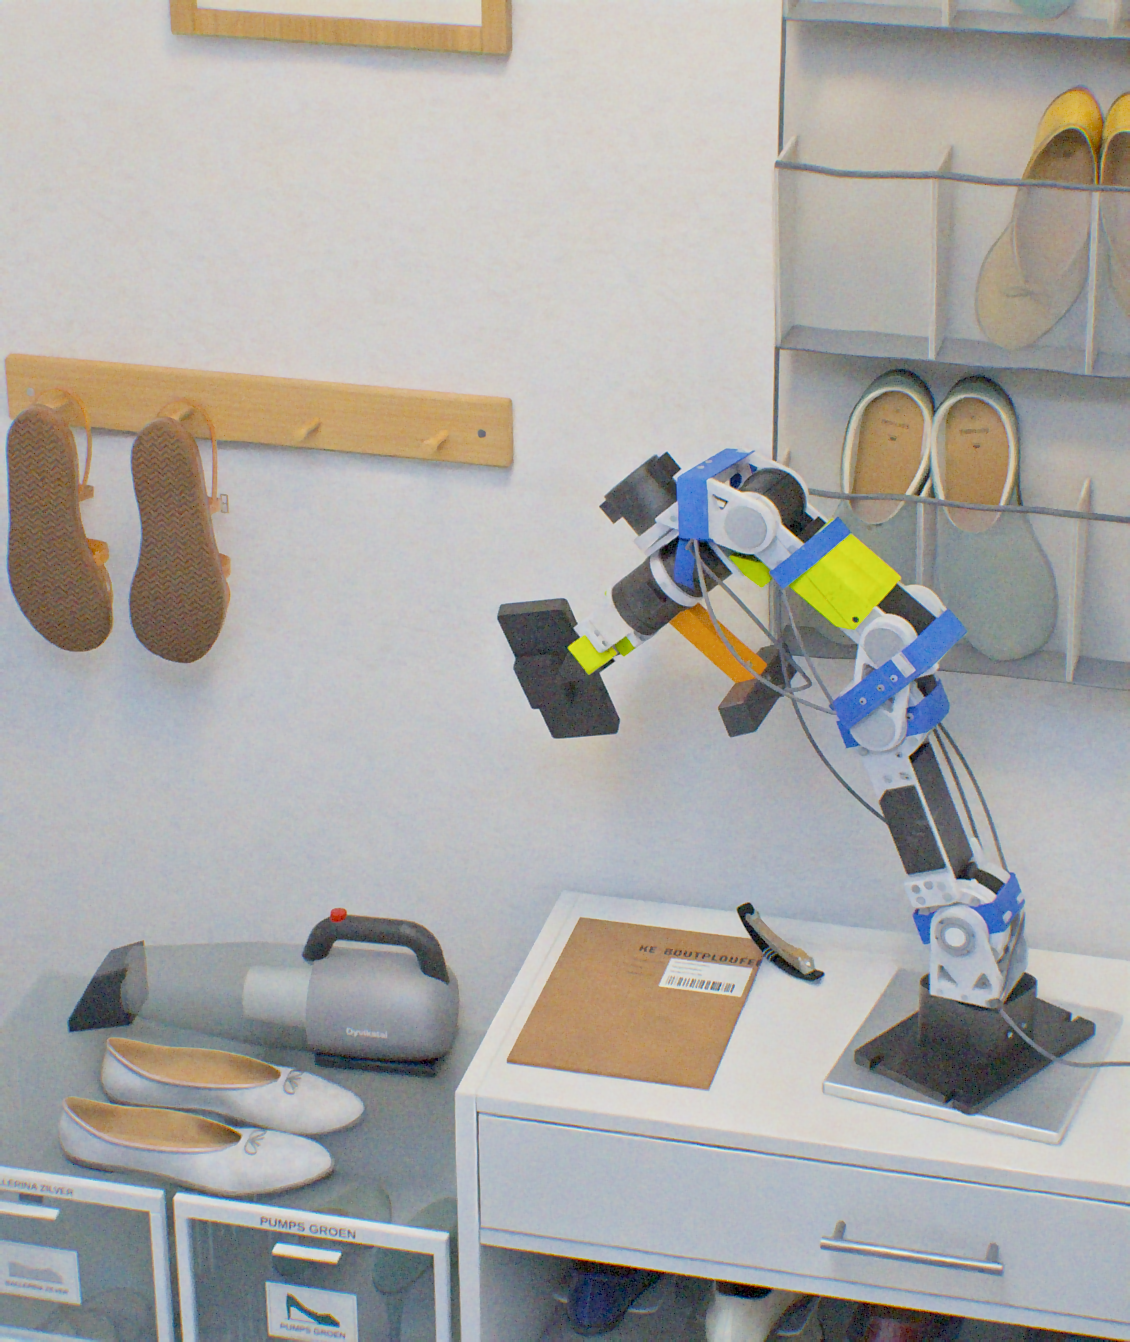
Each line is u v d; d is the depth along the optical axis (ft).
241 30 9.727
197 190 10.063
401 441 10.183
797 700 9.362
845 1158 9.453
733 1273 9.730
